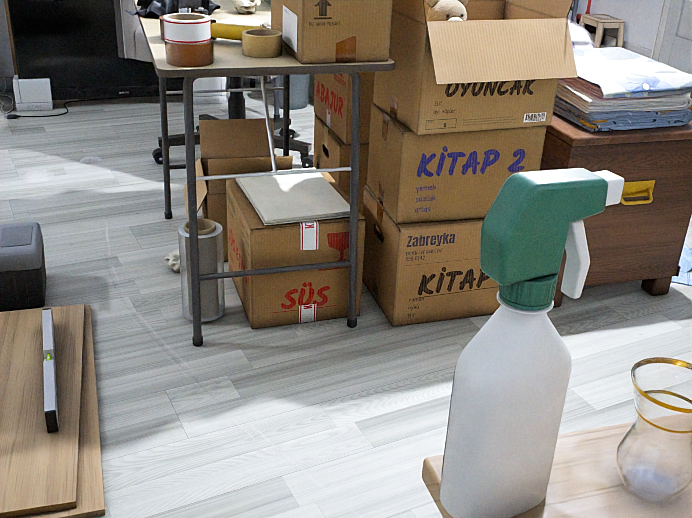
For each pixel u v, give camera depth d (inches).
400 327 85.60
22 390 70.95
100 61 151.65
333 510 61.05
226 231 95.93
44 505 58.63
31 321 81.37
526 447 20.35
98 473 62.76
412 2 72.63
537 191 17.36
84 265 95.51
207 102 159.75
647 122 84.47
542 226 17.86
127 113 151.92
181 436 68.11
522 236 17.71
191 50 66.38
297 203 83.00
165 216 108.48
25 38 146.15
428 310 85.90
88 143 135.43
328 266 81.50
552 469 23.15
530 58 74.02
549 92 78.68
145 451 66.22
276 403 72.77
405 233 80.70
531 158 81.40
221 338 82.23
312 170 77.01
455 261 84.00
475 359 19.42
